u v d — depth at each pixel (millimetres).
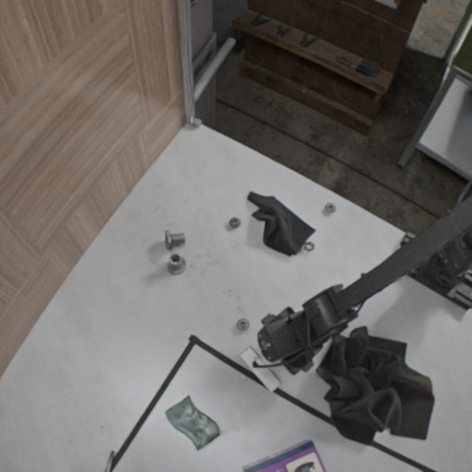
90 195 919
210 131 1175
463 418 879
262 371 775
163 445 847
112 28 683
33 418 847
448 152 1803
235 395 900
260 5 1799
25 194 705
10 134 595
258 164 1137
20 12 479
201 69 1332
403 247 610
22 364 897
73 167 806
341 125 2113
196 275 1008
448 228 560
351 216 1086
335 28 1696
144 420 867
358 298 664
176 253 983
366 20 1560
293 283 1009
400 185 1985
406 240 1031
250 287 1001
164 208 1074
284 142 2052
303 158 2019
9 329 840
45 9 517
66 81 654
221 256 1029
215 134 1172
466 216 540
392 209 1929
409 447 854
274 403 895
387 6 1462
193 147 1152
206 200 1088
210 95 1529
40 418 848
